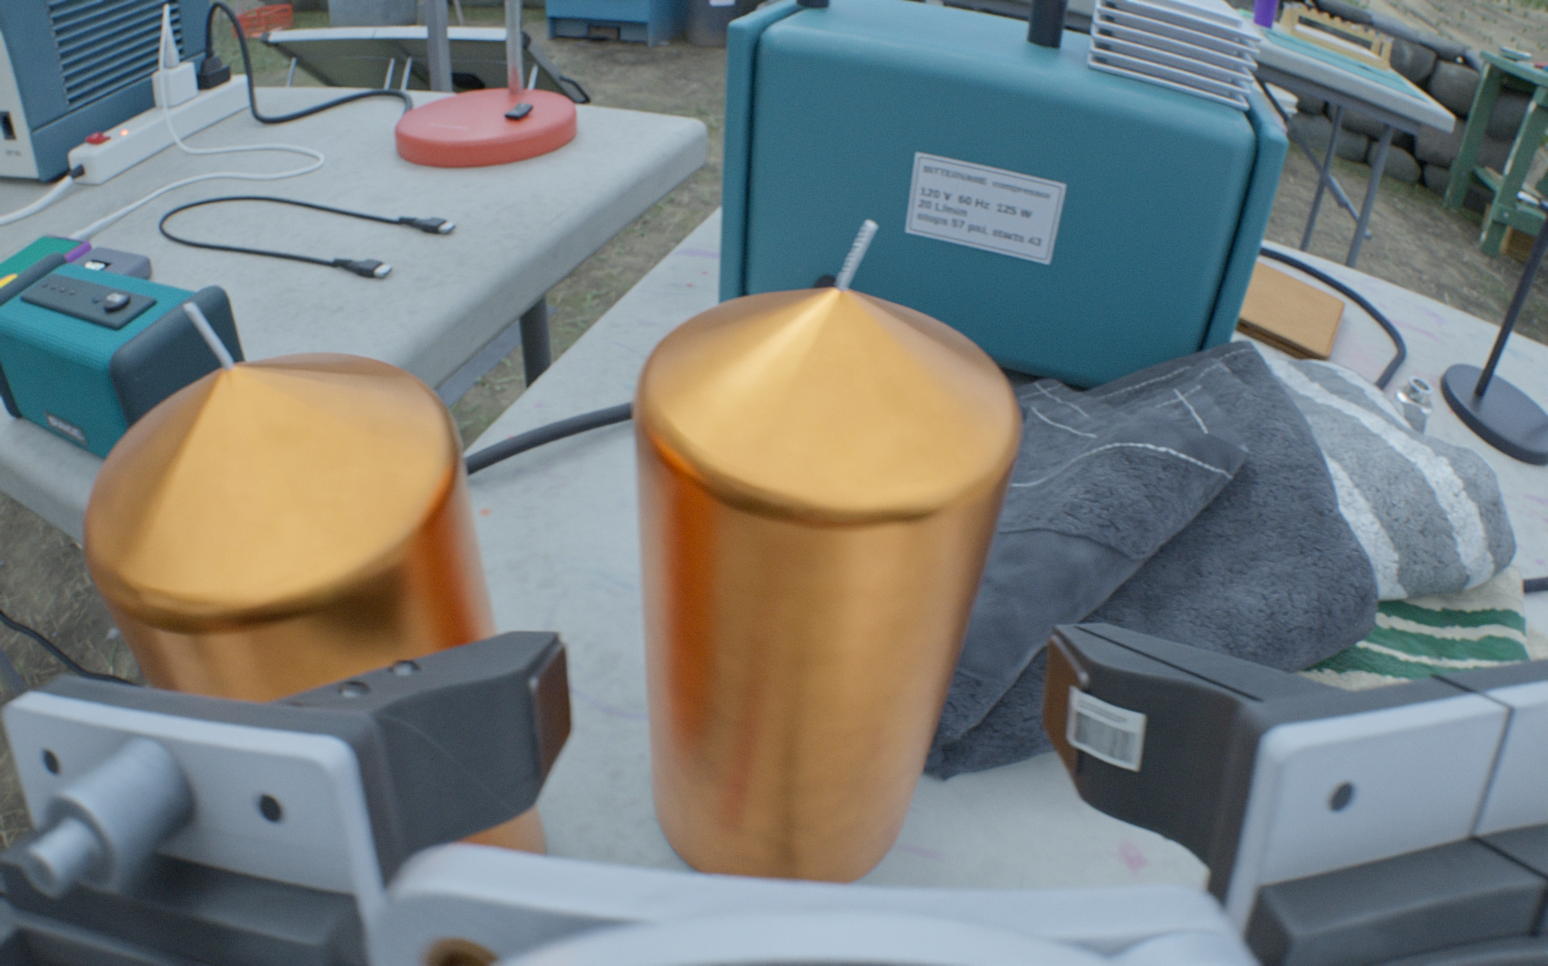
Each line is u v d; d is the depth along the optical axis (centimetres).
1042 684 24.6
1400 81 154.7
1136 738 11.1
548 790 24.1
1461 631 24.6
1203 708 10.3
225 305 32.6
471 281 47.2
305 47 252.3
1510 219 276.7
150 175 62.7
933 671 17.4
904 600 15.2
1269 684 10.1
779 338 15.2
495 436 36.5
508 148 60.3
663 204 241.7
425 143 59.6
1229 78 31.3
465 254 49.5
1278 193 299.1
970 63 32.5
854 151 35.9
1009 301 37.3
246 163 63.0
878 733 17.6
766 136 36.9
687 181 255.3
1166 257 33.6
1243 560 24.6
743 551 14.7
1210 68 30.8
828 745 17.5
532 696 12.4
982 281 37.2
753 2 434.0
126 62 67.4
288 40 241.7
